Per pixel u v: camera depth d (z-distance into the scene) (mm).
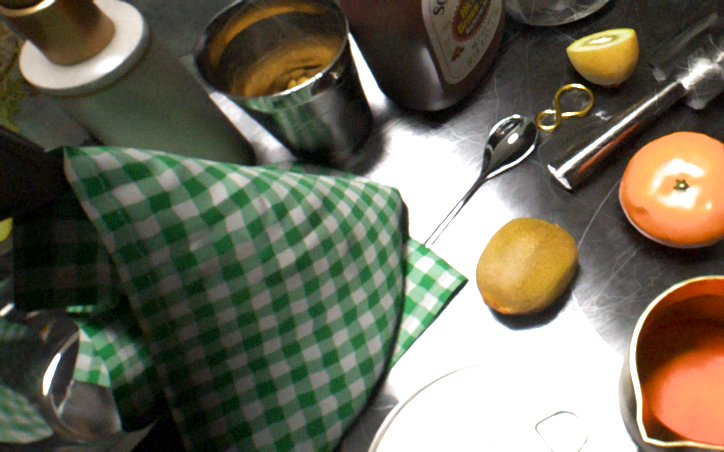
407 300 369
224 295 270
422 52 388
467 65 434
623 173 427
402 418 241
